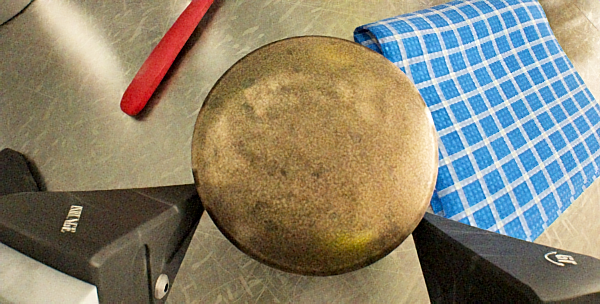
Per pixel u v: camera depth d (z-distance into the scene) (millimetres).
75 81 161
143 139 147
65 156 138
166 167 141
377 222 62
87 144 143
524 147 146
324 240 60
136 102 148
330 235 60
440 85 162
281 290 116
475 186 135
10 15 179
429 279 65
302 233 60
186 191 76
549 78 169
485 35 176
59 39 175
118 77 164
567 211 133
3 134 139
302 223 61
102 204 50
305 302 114
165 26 183
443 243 63
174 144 148
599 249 120
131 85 152
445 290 57
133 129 150
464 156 142
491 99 161
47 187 129
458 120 153
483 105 159
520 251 50
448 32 171
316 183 65
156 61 159
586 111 158
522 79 169
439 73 164
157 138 148
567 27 201
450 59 168
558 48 181
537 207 128
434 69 164
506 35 179
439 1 203
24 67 163
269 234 60
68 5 190
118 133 148
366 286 118
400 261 124
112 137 146
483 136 149
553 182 135
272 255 59
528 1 189
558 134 149
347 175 66
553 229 129
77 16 185
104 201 52
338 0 199
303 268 58
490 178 137
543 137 149
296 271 58
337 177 66
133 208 53
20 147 137
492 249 53
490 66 172
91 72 165
